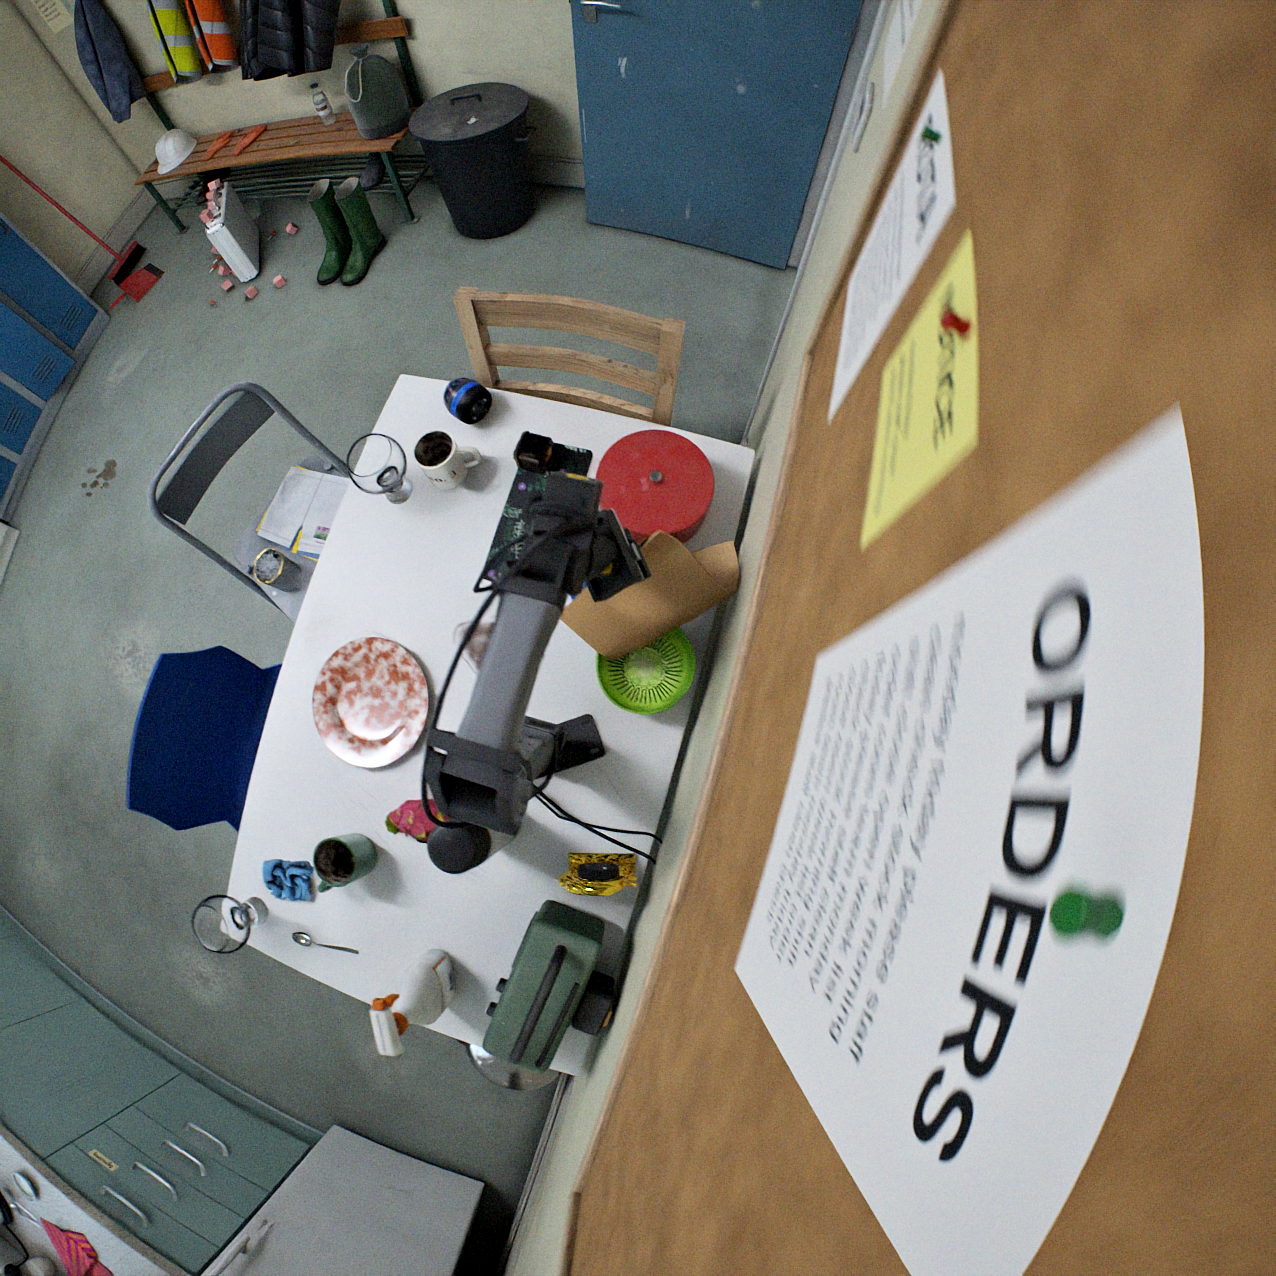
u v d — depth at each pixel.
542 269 2.024
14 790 1.638
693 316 1.975
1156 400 0.072
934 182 0.212
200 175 2.072
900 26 0.384
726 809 0.394
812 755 0.234
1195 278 0.059
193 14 1.024
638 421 1.092
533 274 2.019
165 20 1.014
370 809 0.961
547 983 0.722
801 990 0.160
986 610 0.124
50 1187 0.578
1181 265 0.062
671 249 2.043
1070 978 0.062
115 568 1.813
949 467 0.165
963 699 0.125
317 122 1.734
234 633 1.763
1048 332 0.111
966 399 0.157
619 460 0.982
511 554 1.039
